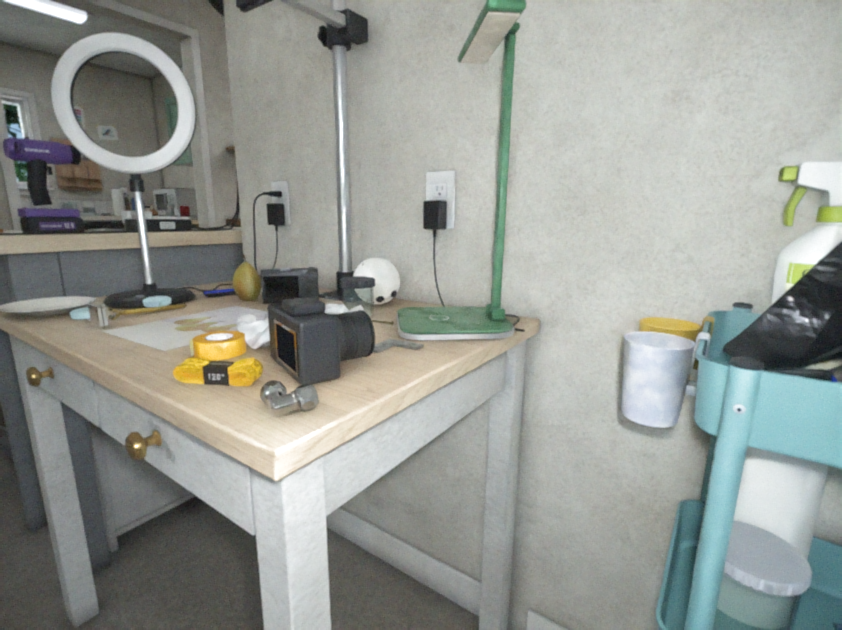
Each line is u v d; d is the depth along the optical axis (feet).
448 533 3.473
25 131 13.816
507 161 2.263
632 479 2.560
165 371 1.742
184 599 3.535
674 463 2.412
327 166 3.539
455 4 2.679
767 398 1.234
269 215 3.889
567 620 2.981
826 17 1.781
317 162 3.596
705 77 2.041
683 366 1.551
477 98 2.703
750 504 1.740
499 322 2.384
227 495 1.482
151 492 4.253
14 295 3.120
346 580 3.732
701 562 1.347
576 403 2.676
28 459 4.181
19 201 7.365
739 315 2.008
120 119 15.646
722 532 1.293
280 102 3.726
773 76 1.904
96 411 2.118
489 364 2.480
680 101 2.112
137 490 4.143
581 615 2.912
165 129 16.312
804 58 1.839
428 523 3.581
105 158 2.885
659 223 2.252
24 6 10.281
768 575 1.440
